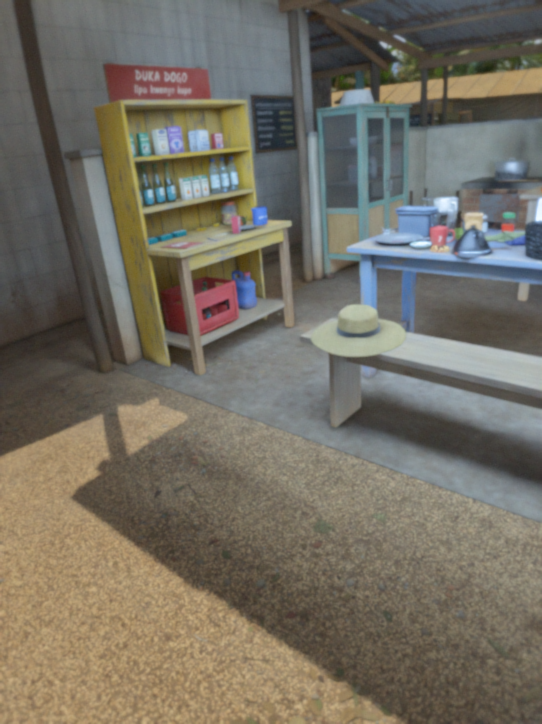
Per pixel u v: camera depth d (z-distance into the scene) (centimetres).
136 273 290.7
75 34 363.1
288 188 603.8
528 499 169.3
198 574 153.6
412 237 241.4
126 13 390.9
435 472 188.6
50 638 135.4
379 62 649.3
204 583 150.1
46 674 125.0
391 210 458.6
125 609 143.2
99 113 256.8
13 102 340.8
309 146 419.6
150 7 406.3
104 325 398.2
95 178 270.6
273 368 290.7
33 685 122.3
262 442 220.1
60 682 122.7
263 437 223.8
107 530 175.6
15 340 381.2
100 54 382.5
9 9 323.0
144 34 408.2
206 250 274.3
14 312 375.9
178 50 438.3
